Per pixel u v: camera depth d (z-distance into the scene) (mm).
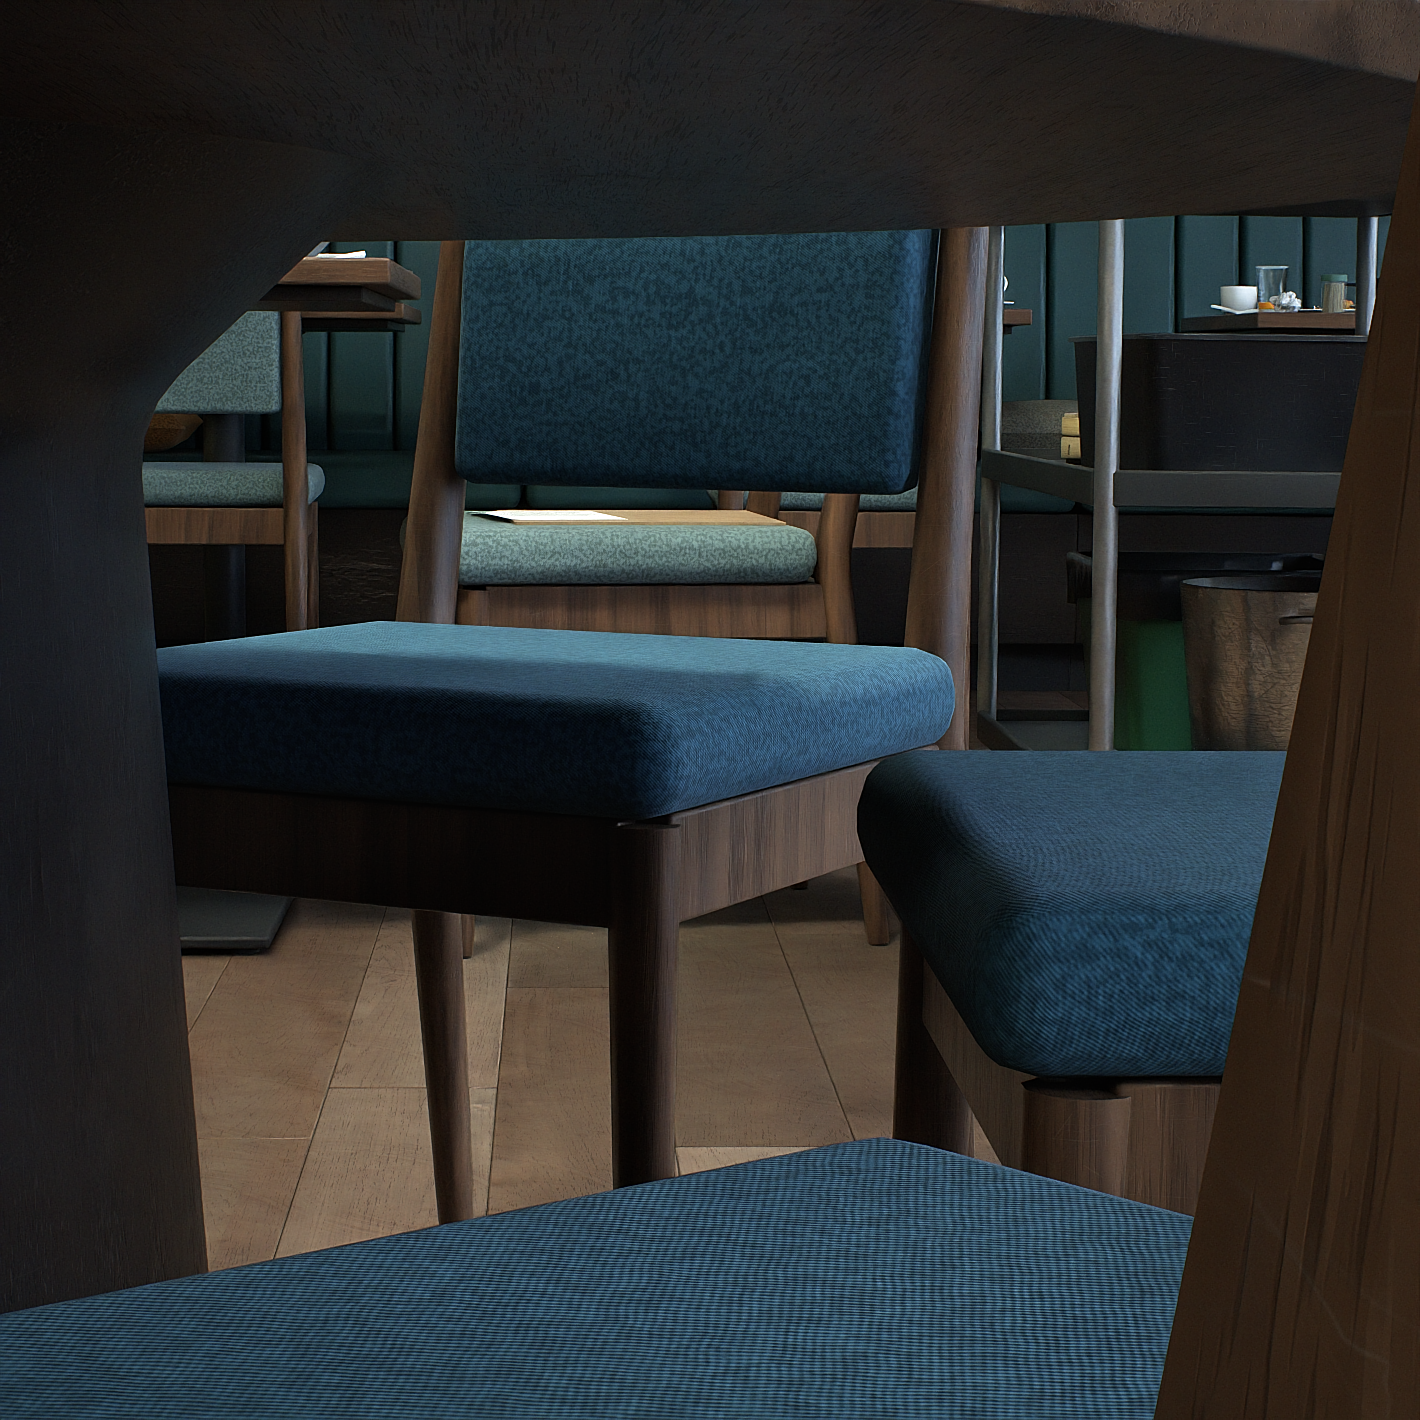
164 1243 1196
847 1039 3052
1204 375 3179
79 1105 1131
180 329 1150
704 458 2075
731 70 794
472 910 1711
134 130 998
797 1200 658
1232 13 709
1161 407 3184
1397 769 106
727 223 1631
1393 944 106
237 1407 523
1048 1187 670
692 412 2079
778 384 2051
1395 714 106
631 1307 582
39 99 894
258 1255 2290
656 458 2091
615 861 1661
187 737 1748
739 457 2064
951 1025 1328
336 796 1744
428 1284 595
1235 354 3177
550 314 2125
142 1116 1178
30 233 1010
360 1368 544
